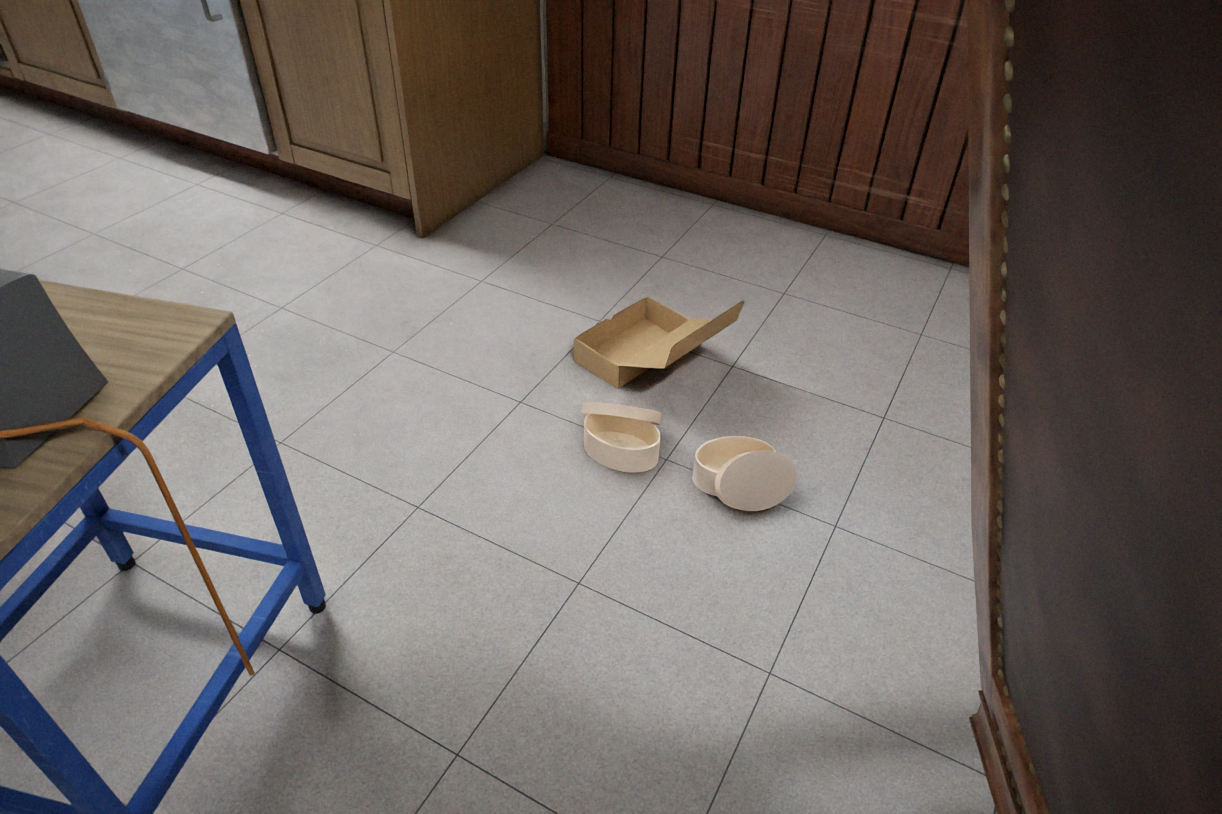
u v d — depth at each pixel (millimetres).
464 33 2046
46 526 739
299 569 1206
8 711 730
